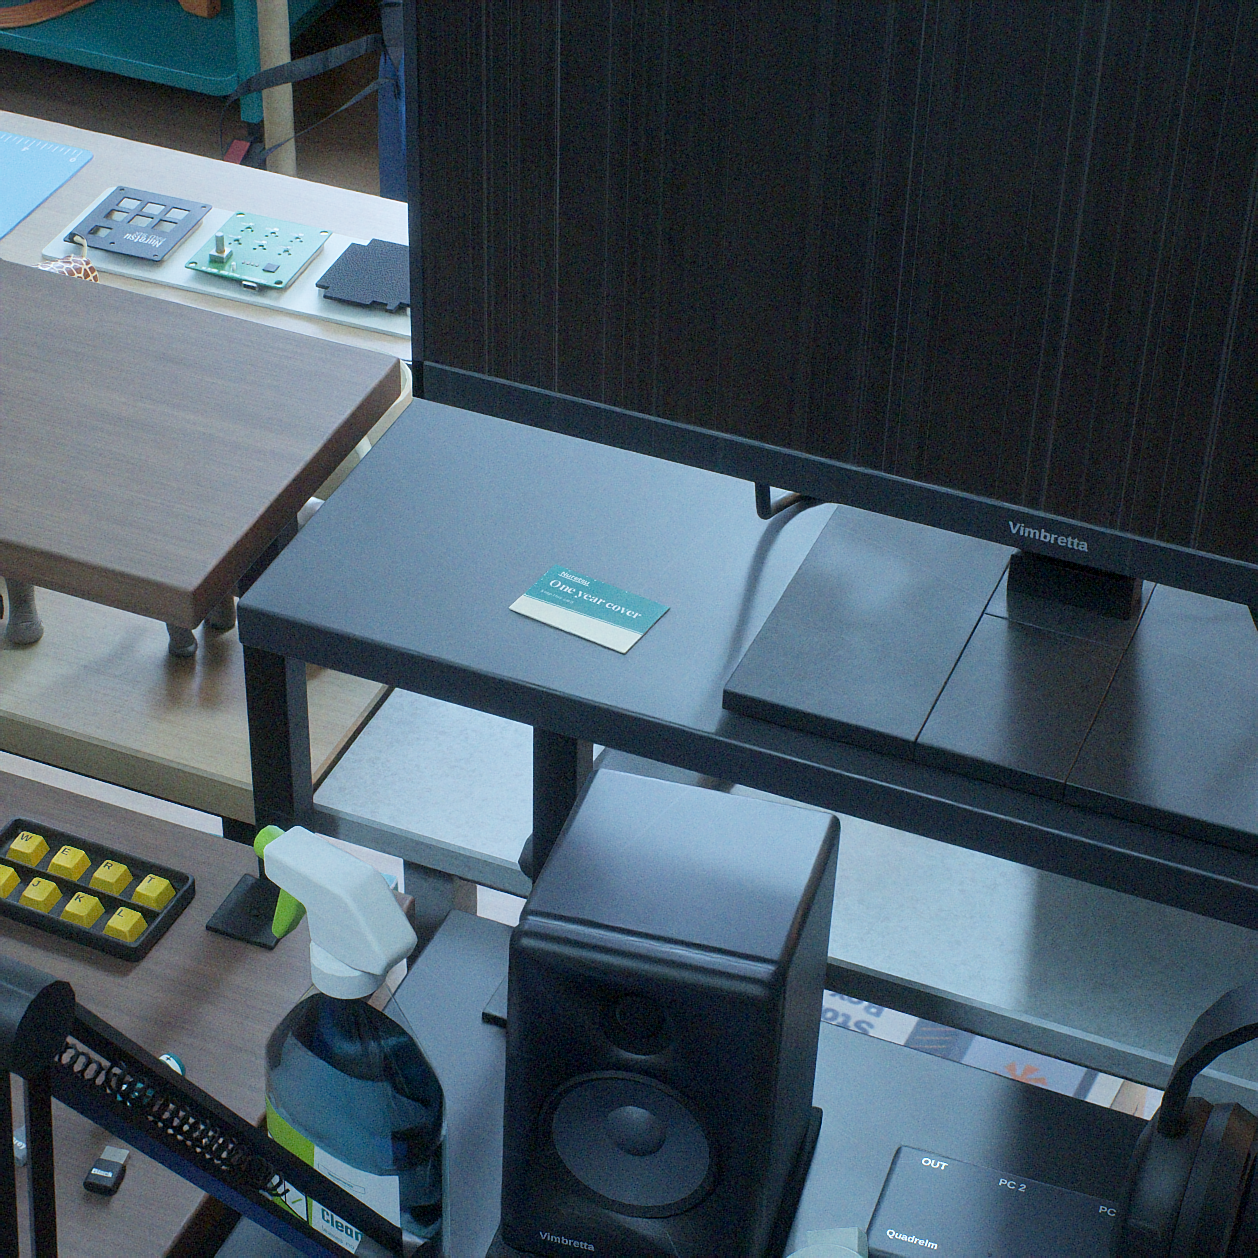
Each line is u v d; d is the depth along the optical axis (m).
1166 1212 1.196
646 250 1.131
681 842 1.322
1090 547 1.128
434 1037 1.502
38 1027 0.848
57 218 2.107
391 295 2.009
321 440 1.322
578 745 1.444
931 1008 1.516
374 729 1.663
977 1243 1.369
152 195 2.113
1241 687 1.176
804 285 1.112
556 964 1.261
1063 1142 1.454
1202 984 1.516
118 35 3.789
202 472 1.300
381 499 1.287
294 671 1.503
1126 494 1.109
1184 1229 1.193
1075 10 1.007
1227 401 1.070
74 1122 1.451
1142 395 1.082
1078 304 1.071
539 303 1.165
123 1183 1.420
